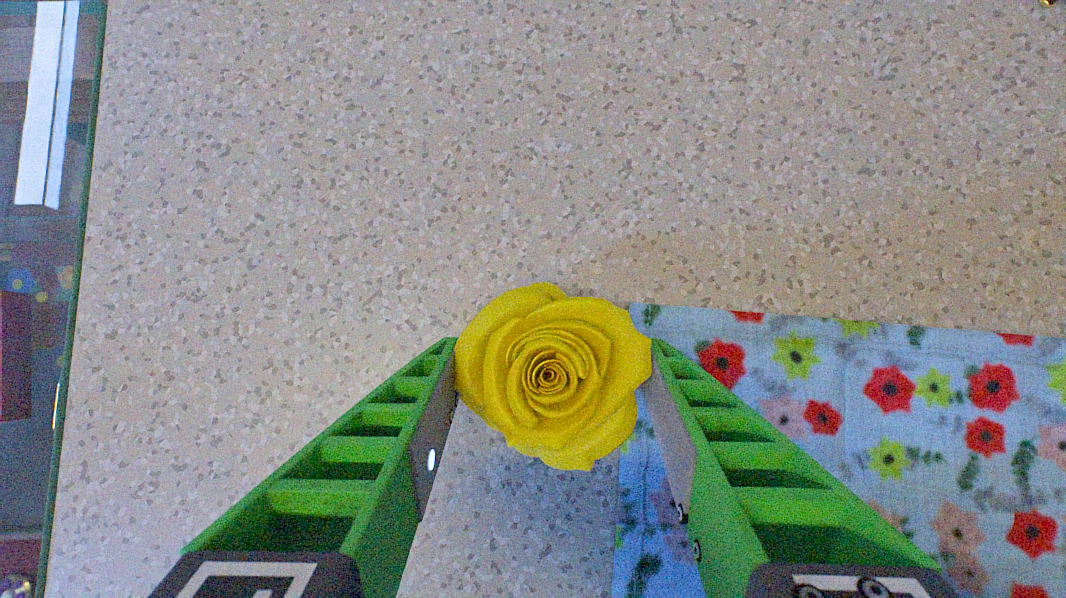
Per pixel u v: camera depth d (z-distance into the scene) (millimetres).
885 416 165
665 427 121
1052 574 158
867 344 169
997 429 164
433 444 118
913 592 67
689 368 133
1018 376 167
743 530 77
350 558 73
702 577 95
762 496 85
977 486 162
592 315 140
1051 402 165
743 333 170
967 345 168
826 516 85
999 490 162
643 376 135
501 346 135
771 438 102
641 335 137
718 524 86
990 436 164
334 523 90
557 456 137
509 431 131
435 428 120
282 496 87
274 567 71
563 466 138
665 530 161
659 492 163
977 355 168
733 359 169
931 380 167
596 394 134
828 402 166
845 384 167
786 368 168
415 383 125
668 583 159
